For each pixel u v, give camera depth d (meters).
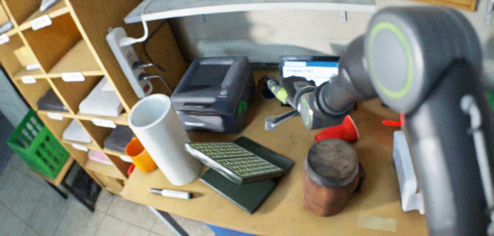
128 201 1.835
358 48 0.282
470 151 0.166
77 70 0.890
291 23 0.960
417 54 0.180
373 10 0.572
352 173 0.581
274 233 0.709
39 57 0.918
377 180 0.735
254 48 1.094
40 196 2.033
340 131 0.794
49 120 1.370
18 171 2.325
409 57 0.190
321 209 0.673
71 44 1.060
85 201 1.753
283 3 0.639
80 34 1.096
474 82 0.173
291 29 0.979
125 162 1.477
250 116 0.990
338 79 0.350
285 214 0.737
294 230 0.703
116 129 1.310
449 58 0.178
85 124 1.200
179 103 0.904
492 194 0.149
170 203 0.831
